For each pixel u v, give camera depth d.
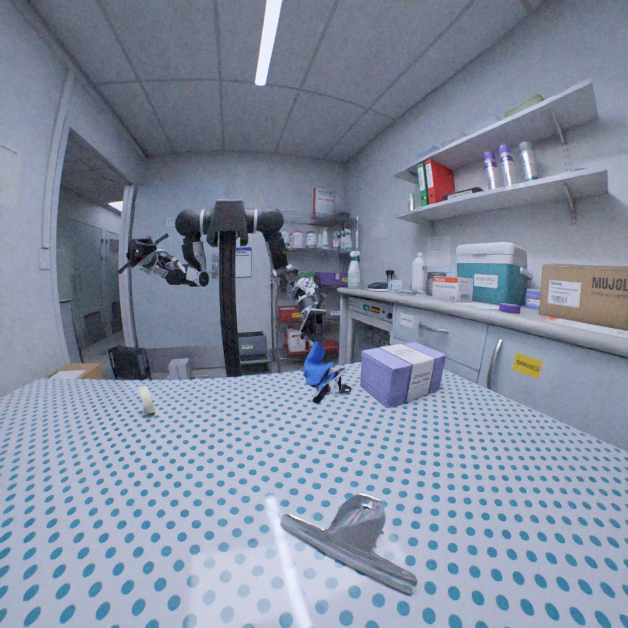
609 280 0.246
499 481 0.172
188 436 0.282
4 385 0.346
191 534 0.124
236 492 0.195
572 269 0.336
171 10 0.355
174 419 0.317
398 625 0.060
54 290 0.669
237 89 1.005
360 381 0.500
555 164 0.477
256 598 0.079
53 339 0.657
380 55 0.728
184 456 0.236
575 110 0.291
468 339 0.581
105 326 2.764
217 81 0.880
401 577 0.089
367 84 1.005
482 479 0.185
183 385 0.449
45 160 0.459
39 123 0.362
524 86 0.451
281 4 0.432
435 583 0.084
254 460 0.258
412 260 1.561
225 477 0.217
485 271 0.718
